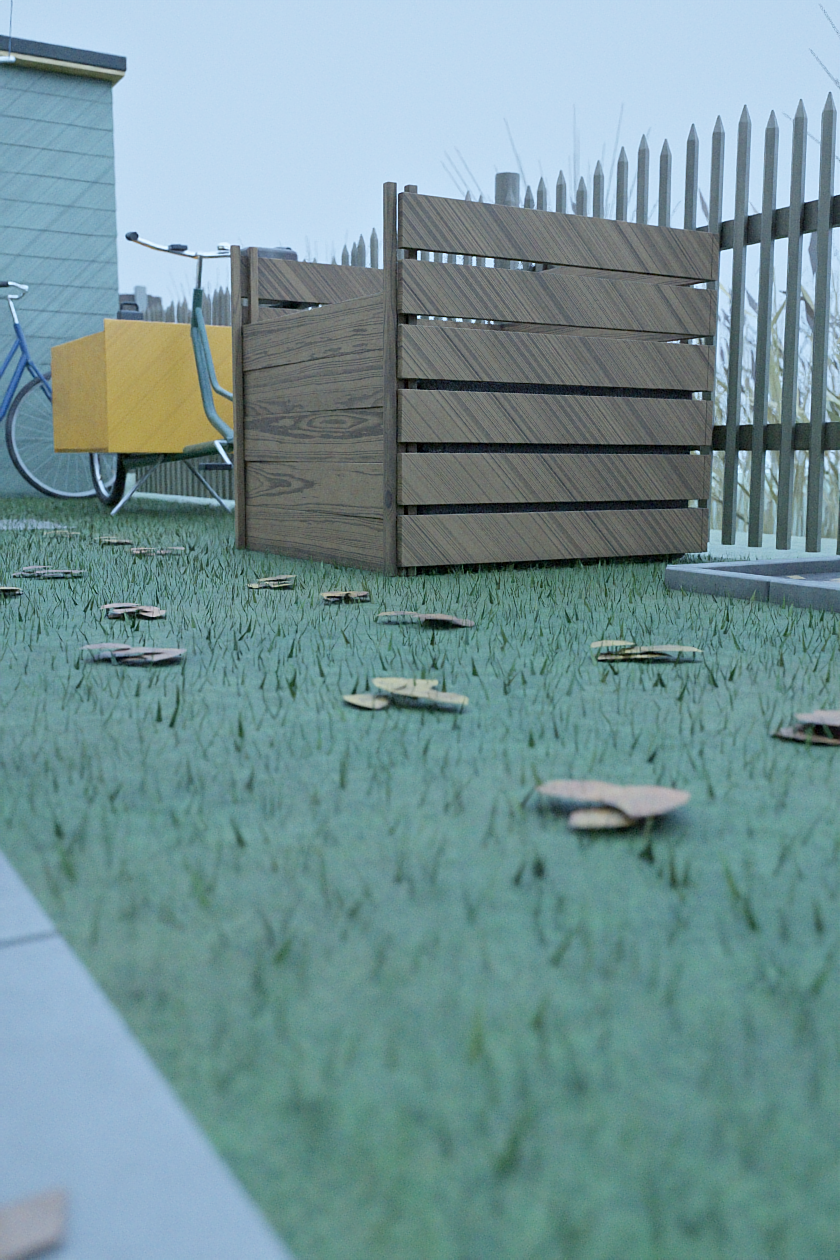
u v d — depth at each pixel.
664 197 2.898
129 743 0.963
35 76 6.235
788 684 1.227
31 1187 0.378
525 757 0.923
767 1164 0.392
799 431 2.616
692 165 2.810
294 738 0.982
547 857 0.692
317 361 2.564
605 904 0.620
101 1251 0.348
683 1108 0.425
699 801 0.807
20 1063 0.455
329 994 0.515
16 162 6.240
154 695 1.157
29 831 0.736
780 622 1.692
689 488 2.648
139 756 0.921
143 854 0.695
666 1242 0.353
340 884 0.647
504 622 1.680
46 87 6.268
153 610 1.722
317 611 1.792
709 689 1.198
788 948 0.565
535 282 2.373
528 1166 0.390
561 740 0.979
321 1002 0.507
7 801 0.800
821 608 1.830
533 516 2.442
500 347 2.350
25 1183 0.380
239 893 0.633
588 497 2.507
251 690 1.184
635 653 1.388
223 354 4.492
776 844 0.717
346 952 0.558
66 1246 0.350
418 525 2.306
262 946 0.565
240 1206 0.369
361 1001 0.508
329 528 2.571
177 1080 0.443
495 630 1.602
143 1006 0.503
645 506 2.619
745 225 2.694
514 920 0.598
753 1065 0.456
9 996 0.511
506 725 1.033
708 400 2.646
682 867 0.676
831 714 1.021
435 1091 0.436
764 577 1.958
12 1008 0.500
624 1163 0.392
